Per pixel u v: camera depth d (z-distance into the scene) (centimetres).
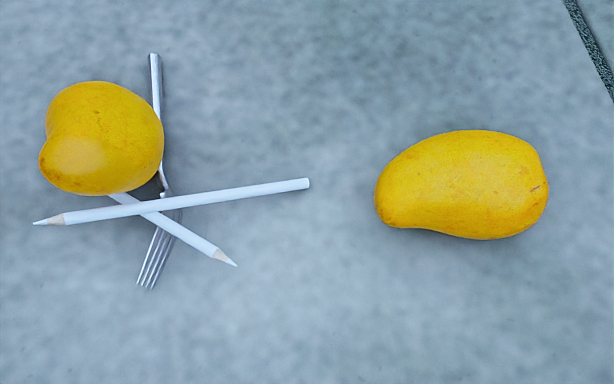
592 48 47.3
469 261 40.5
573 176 42.9
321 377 37.6
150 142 36.5
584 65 46.3
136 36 47.0
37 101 44.8
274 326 38.8
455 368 37.9
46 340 38.4
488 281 40.0
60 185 33.7
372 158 43.3
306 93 45.3
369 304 39.4
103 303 39.3
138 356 38.1
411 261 40.5
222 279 39.9
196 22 47.6
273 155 43.3
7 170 42.7
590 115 44.7
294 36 47.2
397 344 38.4
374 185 42.5
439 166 36.9
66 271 40.1
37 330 38.6
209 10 48.0
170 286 39.7
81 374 37.7
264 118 44.5
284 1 48.4
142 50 46.5
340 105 44.9
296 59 46.4
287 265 40.3
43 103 44.7
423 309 39.3
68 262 40.3
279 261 40.4
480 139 37.3
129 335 38.5
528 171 36.4
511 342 38.5
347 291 39.7
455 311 39.2
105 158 33.7
